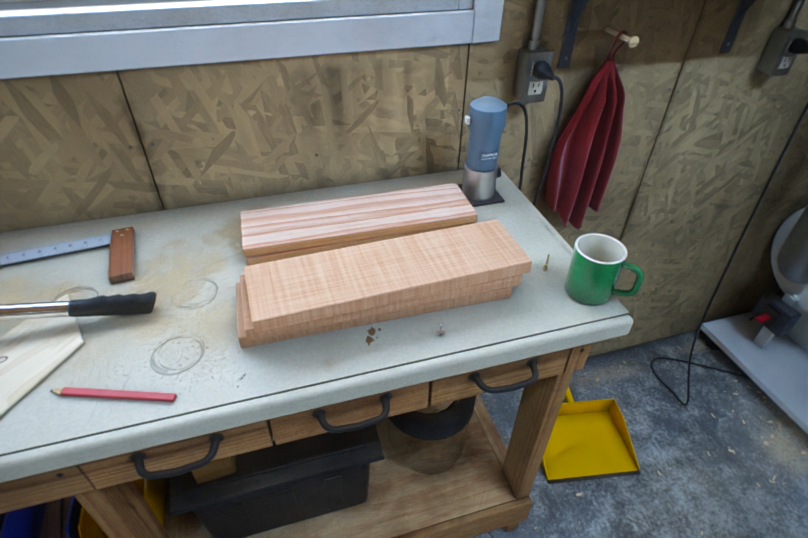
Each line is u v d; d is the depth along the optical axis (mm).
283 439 828
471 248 858
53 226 1015
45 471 657
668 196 1496
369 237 967
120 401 702
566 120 1222
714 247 1722
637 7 1092
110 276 878
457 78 1074
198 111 964
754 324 1978
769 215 1699
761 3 1176
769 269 1912
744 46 1238
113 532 887
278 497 1134
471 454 1412
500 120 989
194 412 696
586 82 1172
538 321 833
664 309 1874
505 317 839
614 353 1965
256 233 943
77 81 876
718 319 2036
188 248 967
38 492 737
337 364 758
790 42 1208
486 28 1013
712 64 1244
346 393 737
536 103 1168
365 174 1154
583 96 1157
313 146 1076
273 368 750
